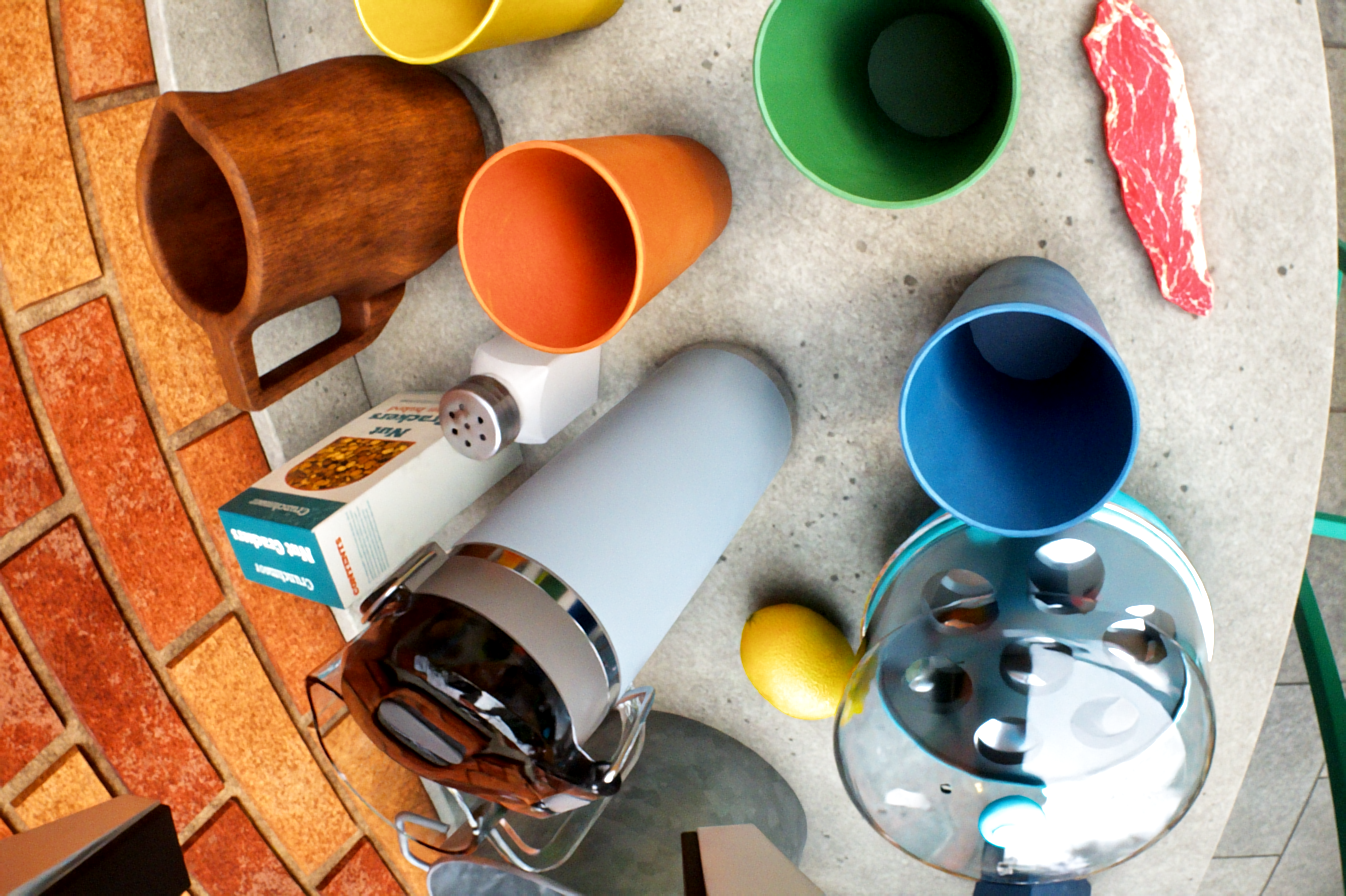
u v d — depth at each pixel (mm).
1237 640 355
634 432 322
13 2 286
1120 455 242
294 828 500
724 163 372
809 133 256
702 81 357
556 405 421
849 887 583
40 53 314
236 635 473
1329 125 234
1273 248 272
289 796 500
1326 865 1319
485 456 391
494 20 264
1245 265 282
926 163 275
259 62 442
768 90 238
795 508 444
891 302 369
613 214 392
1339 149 828
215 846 434
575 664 238
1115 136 280
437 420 469
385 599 237
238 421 480
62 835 70
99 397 385
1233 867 1452
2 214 313
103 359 386
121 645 393
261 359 469
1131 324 320
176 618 432
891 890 564
